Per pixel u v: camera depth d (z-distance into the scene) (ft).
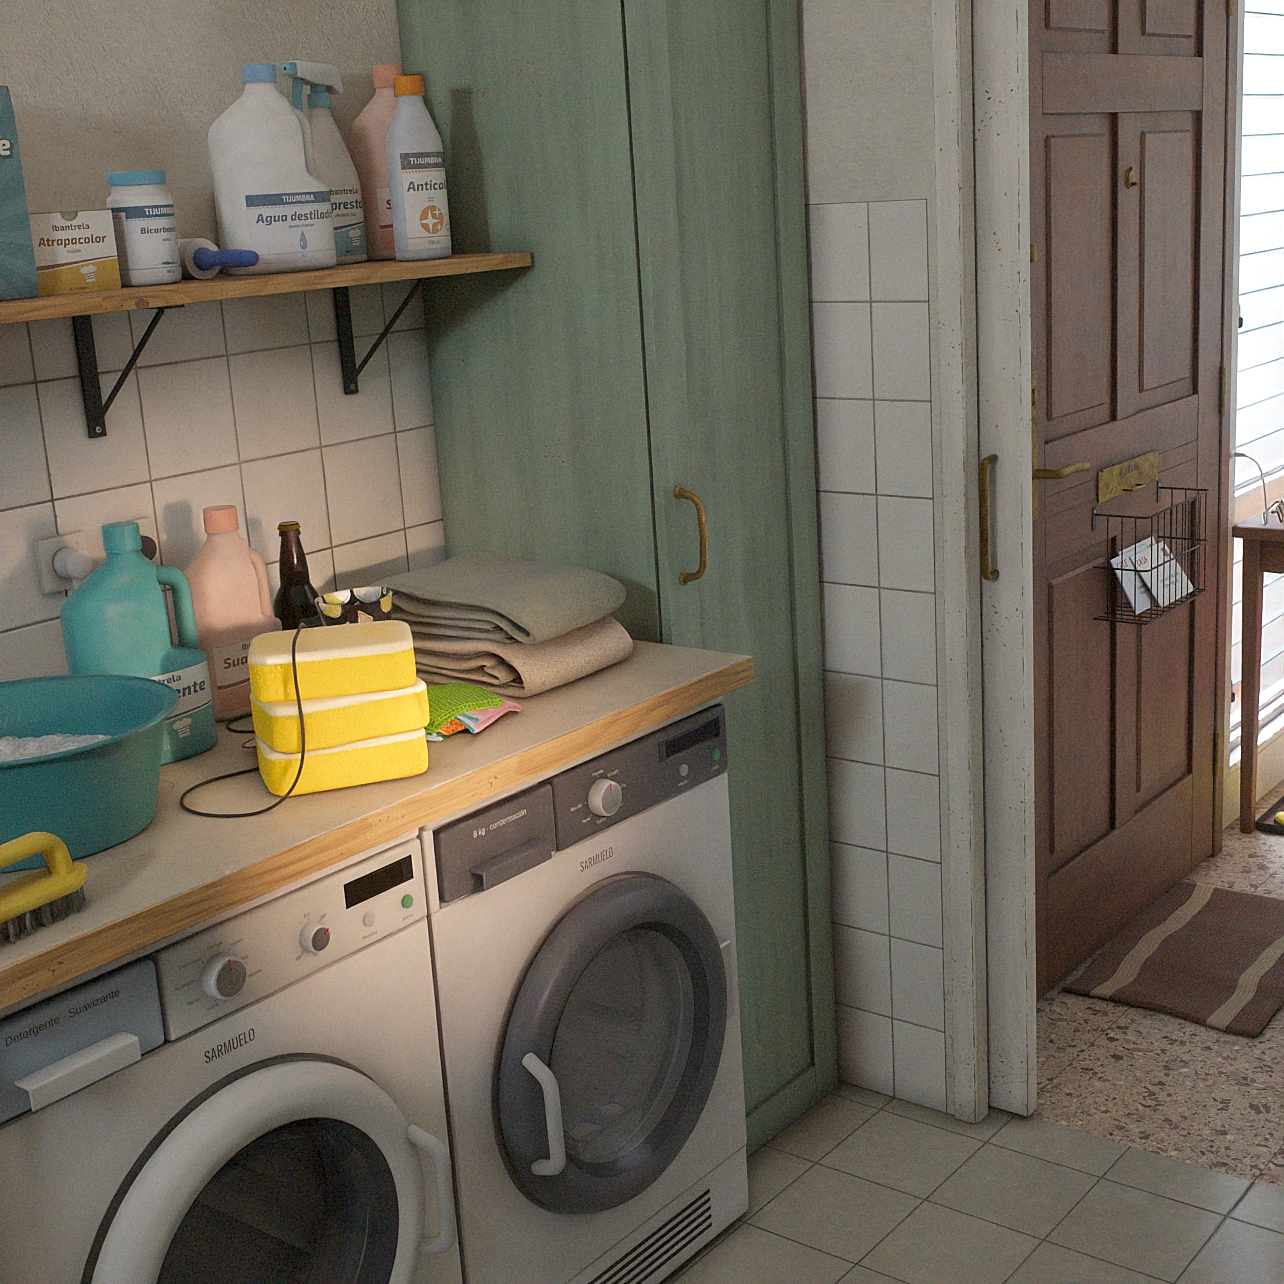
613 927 7.587
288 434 8.413
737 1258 8.673
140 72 7.588
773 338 8.967
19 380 7.278
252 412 8.232
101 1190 5.830
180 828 6.355
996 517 9.007
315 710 6.500
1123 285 10.915
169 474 7.906
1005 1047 9.721
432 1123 7.053
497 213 8.565
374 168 8.295
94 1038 5.717
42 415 7.378
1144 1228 8.719
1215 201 11.915
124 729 6.745
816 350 9.250
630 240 8.115
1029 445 8.898
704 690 7.908
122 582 6.892
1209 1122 9.631
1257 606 13.153
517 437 8.821
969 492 8.923
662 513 8.379
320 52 8.339
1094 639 11.163
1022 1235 8.721
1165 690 12.174
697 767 8.193
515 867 7.134
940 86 8.458
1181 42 11.302
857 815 9.780
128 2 7.506
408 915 6.801
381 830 6.428
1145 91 10.866
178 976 5.969
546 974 7.350
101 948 5.529
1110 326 10.916
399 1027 6.848
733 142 8.532
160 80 7.670
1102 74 10.377
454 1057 7.114
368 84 8.590
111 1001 5.754
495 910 7.215
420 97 8.015
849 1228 8.864
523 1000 7.320
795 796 9.582
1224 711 13.033
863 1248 8.693
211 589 7.483
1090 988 11.184
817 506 9.471
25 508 7.361
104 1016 5.739
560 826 7.464
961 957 9.542
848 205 8.938
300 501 8.514
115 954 5.573
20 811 5.926
